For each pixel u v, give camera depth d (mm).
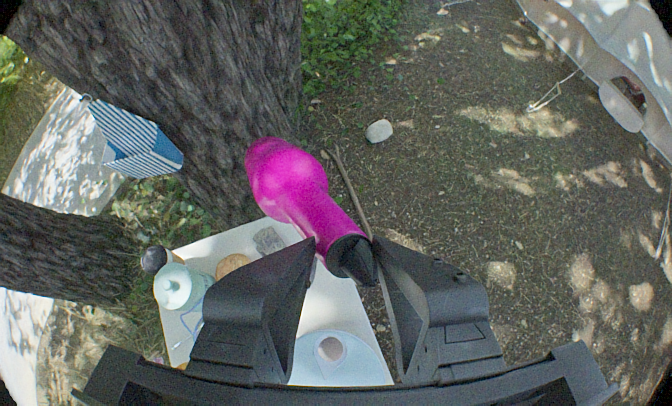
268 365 71
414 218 1275
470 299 67
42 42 229
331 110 1592
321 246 140
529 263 1131
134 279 1172
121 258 1126
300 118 1484
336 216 153
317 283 519
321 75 1598
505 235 1202
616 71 1291
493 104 1558
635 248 1055
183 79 502
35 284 636
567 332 958
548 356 54
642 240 1065
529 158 1374
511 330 1013
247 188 969
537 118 1501
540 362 54
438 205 1294
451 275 79
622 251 1069
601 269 1054
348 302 500
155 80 465
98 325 993
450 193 1316
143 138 547
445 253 1195
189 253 560
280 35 974
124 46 359
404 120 1526
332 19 1480
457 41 1872
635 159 1326
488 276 1131
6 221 495
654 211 1125
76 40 284
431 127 1490
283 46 1026
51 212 832
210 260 550
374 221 1283
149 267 441
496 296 1089
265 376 67
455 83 1648
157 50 406
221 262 518
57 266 753
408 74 1699
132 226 1338
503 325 1030
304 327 485
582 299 1010
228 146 777
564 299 1030
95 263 966
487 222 1238
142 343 1002
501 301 1076
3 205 498
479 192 1300
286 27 961
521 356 956
